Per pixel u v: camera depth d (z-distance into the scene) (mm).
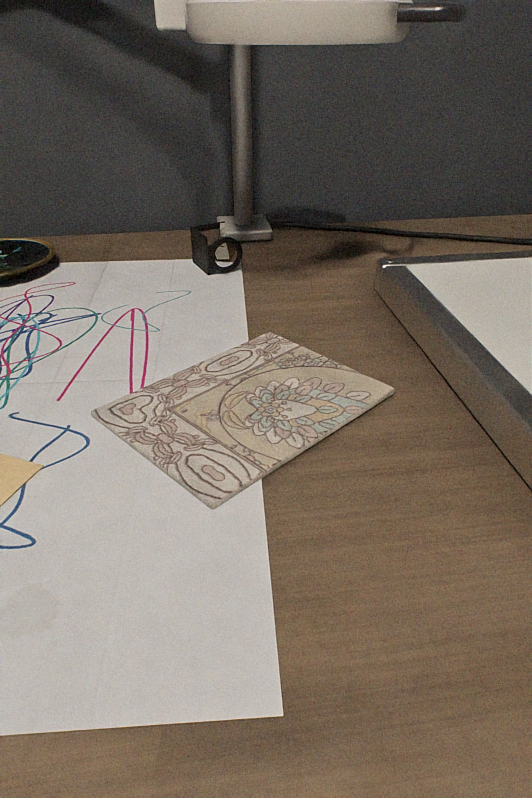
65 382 409
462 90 712
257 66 667
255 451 334
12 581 264
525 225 718
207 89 672
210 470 320
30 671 227
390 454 340
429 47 682
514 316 429
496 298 457
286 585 262
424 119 724
